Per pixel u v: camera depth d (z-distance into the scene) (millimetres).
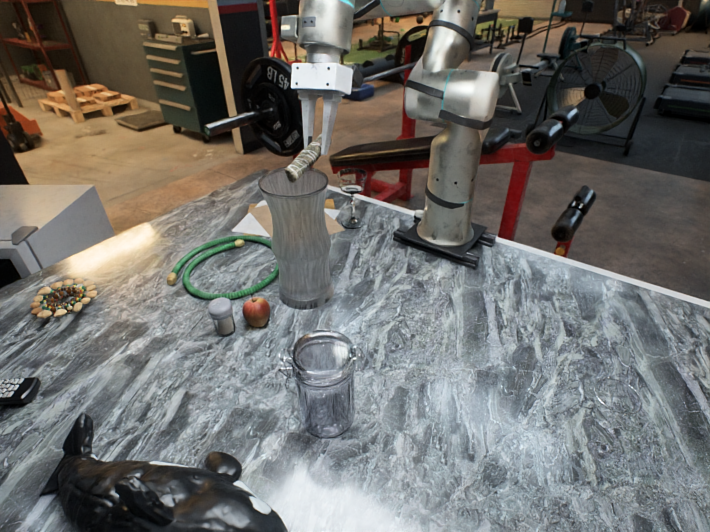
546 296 1005
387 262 1126
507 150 2073
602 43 3912
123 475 577
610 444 695
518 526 595
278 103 1879
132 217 3157
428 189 1093
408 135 3020
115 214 3198
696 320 933
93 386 801
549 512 610
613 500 623
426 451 688
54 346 887
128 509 532
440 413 746
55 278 1082
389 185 3393
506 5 14003
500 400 767
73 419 743
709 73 6079
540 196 3377
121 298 1014
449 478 652
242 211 1367
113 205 3319
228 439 709
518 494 631
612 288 1027
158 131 4803
